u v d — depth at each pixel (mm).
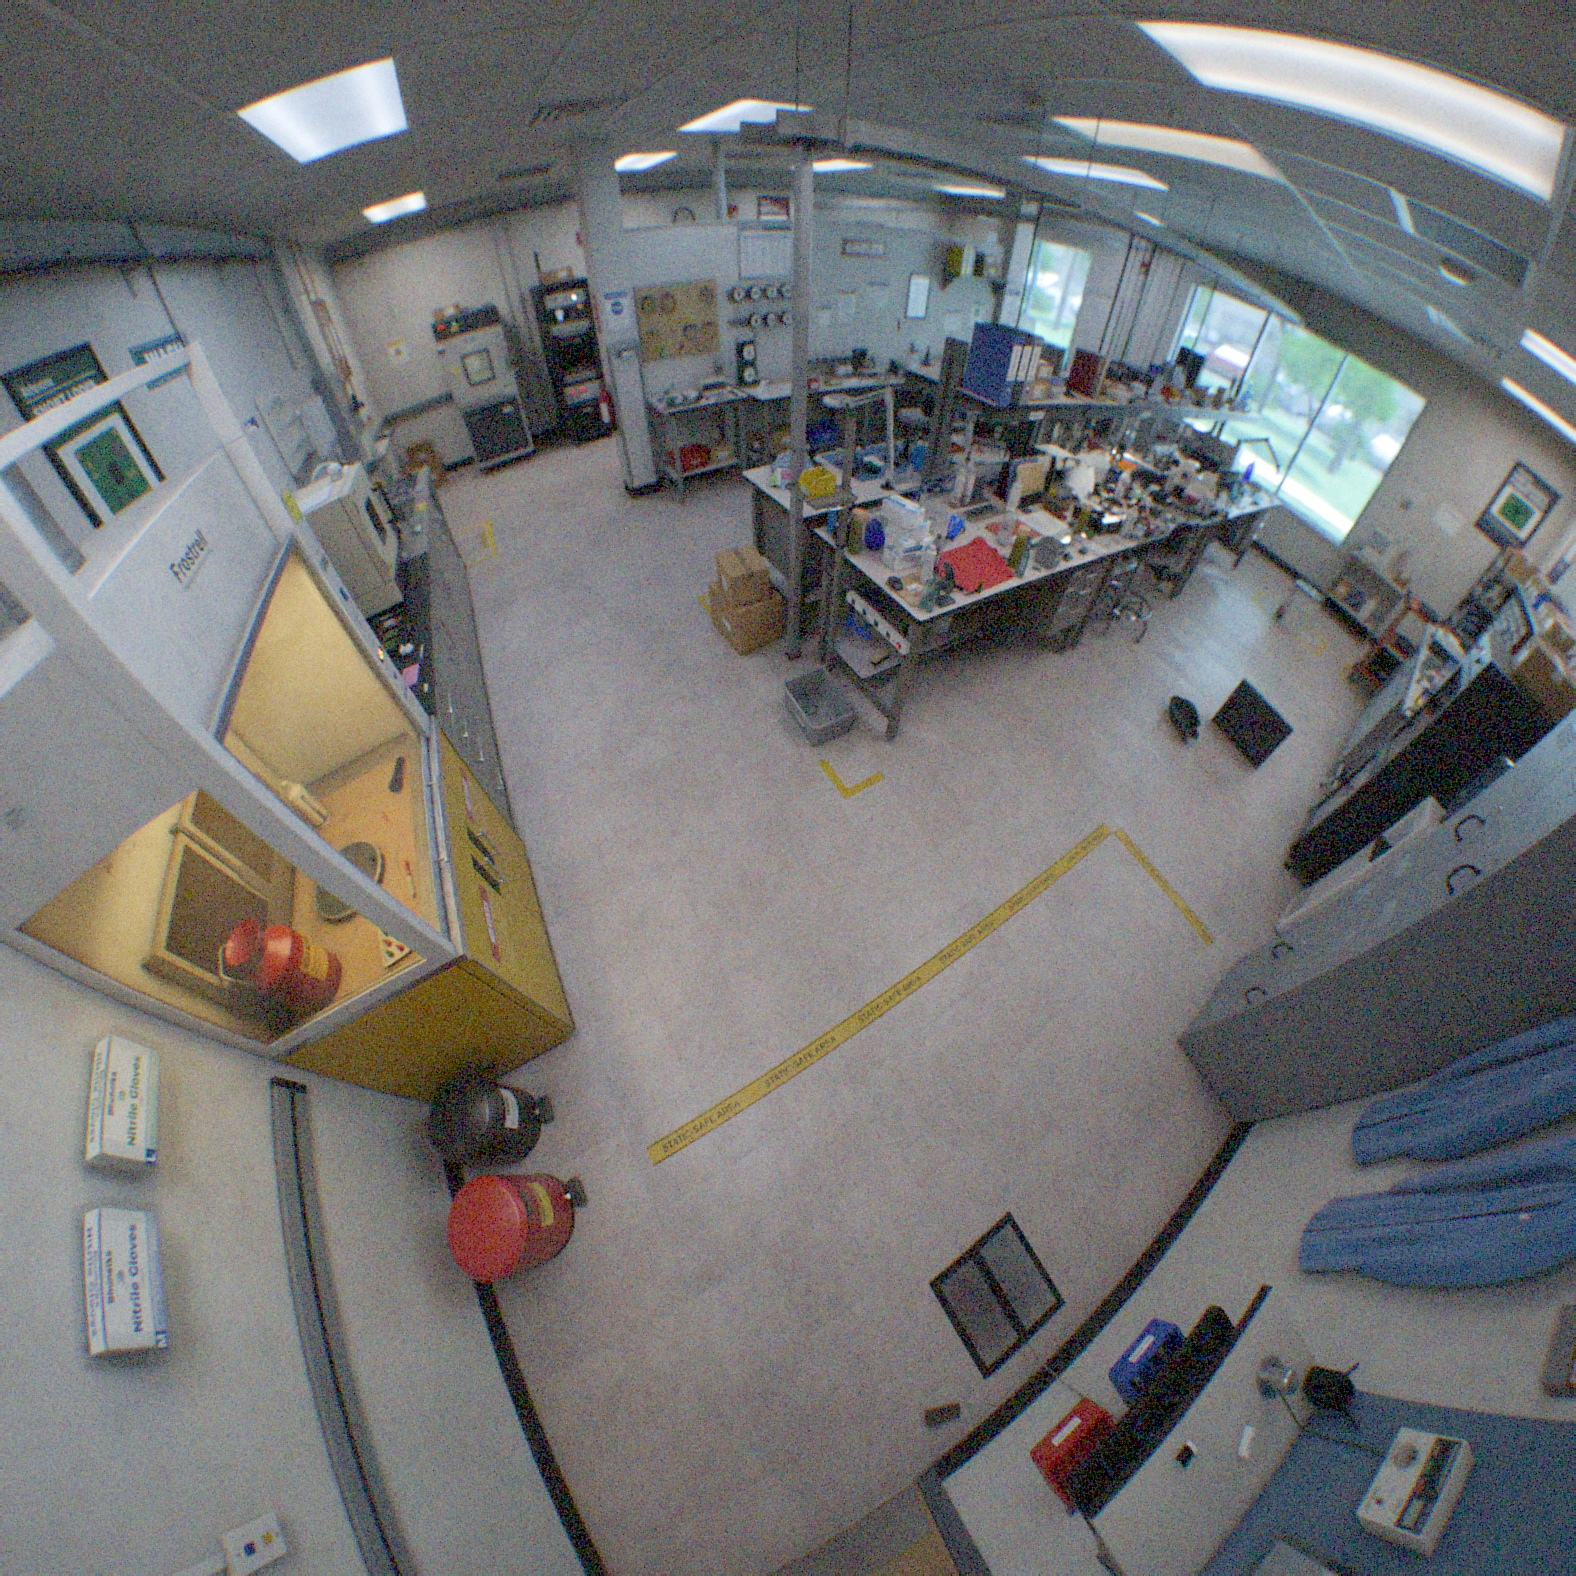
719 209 3165
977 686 2986
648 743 2720
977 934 2126
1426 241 711
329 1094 1135
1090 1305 1353
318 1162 977
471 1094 1411
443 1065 1475
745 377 3989
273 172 956
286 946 931
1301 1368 543
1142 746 2746
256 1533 304
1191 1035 1752
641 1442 1168
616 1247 1500
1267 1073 1436
